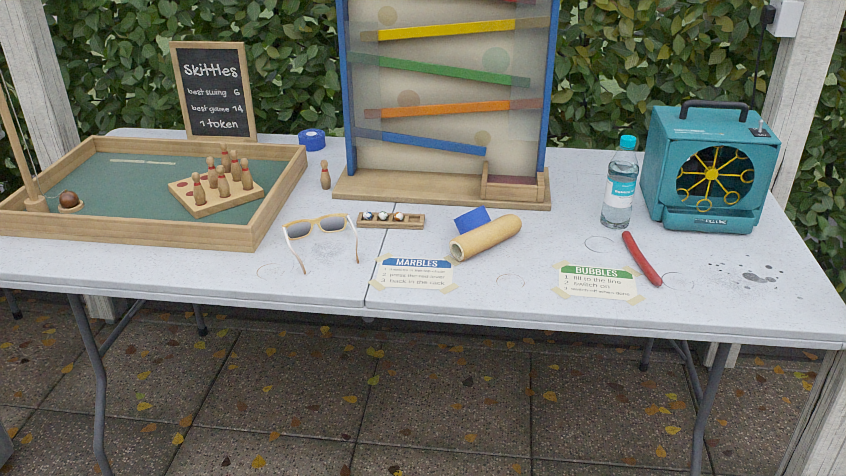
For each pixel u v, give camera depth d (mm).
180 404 2027
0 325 2343
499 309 1241
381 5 1483
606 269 1349
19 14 1753
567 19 1890
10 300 2324
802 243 1433
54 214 1416
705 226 1450
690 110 1519
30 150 2444
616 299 1264
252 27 1882
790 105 1642
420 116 1611
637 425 1957
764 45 1750
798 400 2037
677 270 1347
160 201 1556
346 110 1575
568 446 1892
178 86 1784
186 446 1890
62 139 1957
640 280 1317
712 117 1483
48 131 1932
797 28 1551
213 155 1757
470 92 1565
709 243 1433
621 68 1854
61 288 1343
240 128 1838
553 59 1456
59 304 2454
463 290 1290
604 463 1844
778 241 1440
